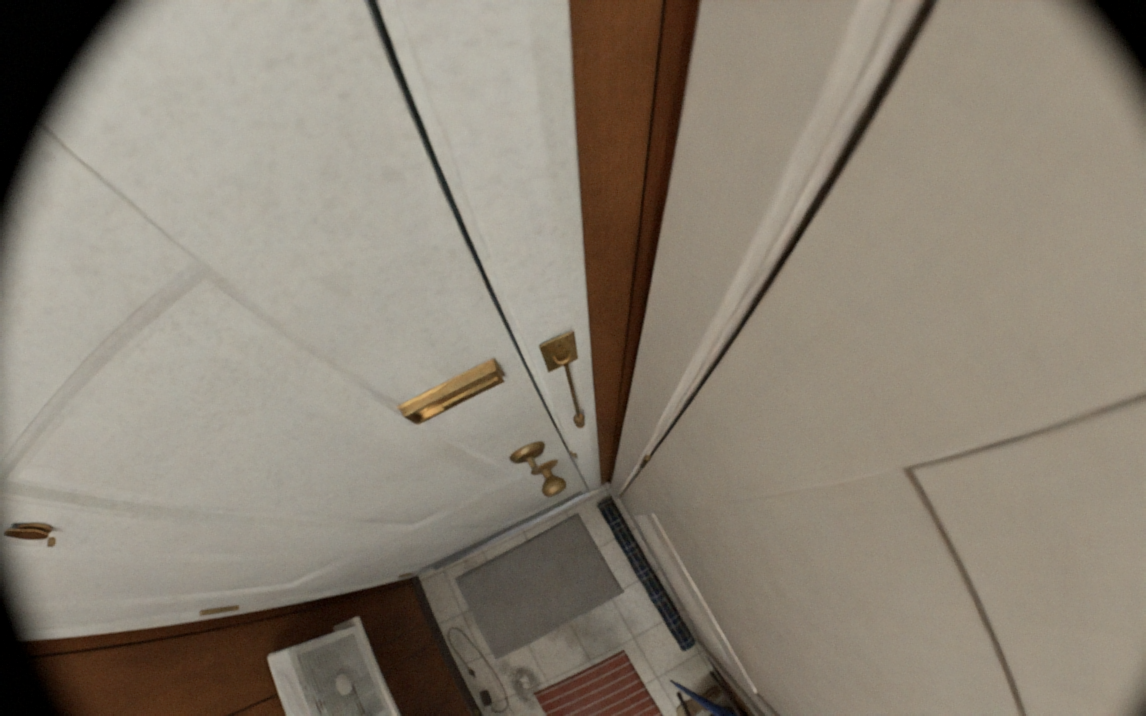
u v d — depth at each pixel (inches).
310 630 26.82
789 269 4.73
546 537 57.49
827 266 4.05
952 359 2.90
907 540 4.76
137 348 3.44
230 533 9.64
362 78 2.82
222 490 7.67
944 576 4.08
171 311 3.55
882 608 5.92
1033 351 2.00
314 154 3.25
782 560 10.10
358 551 22.80
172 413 4.69
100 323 2.49
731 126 3.56
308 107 2.72
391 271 5.72
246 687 16.42
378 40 2.53
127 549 6.05
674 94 4.59
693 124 4.09
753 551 12.24
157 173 2.00
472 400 11.80
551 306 8.80
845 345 4.39
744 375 7.36
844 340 4.37
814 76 2.28
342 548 19.00
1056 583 2.07
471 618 51.77
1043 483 2.17
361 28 2.31
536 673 48.47
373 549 23.33
